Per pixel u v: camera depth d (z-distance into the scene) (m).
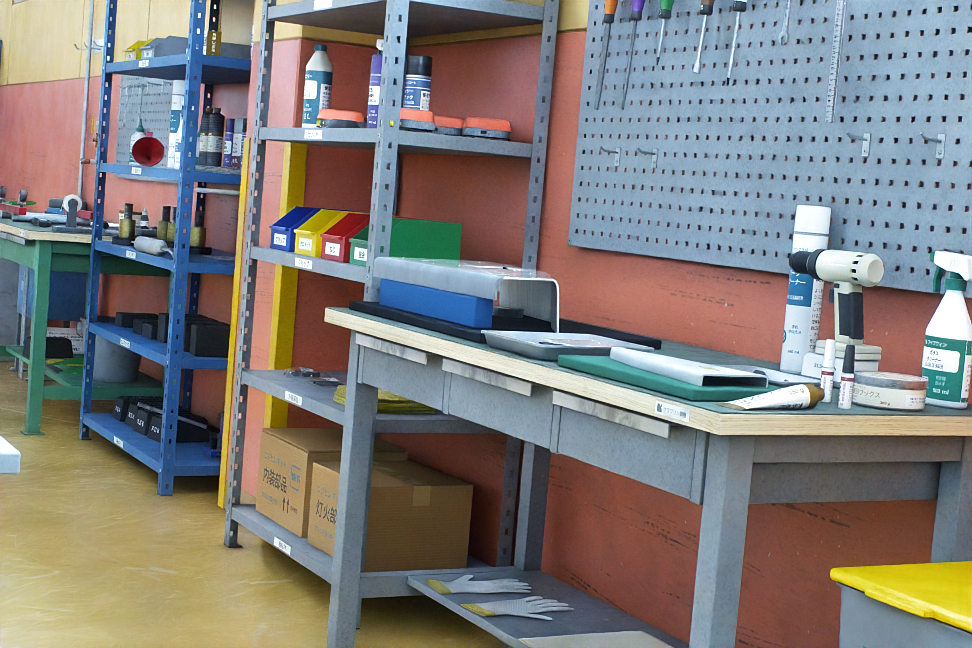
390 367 3.416
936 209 2.767
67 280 7.772
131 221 5.996
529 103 4.101
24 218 6.780
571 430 2.759
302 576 4.371
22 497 5.076
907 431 2.480
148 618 3.839
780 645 3.146
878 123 2.903
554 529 3.916
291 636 3.790
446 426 3.951
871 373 2.578
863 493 2.582
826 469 2.539
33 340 6.194
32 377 6.207
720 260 3.306
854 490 2.572
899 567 2.391
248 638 3.744
